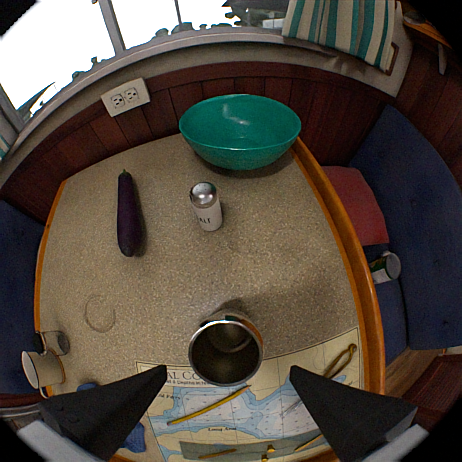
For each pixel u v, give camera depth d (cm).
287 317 21.1
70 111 24.9
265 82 32.6
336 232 25.9
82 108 26.2
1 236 27.9
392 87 23.7
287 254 25.2
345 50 14.1
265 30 20.7
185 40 18.4
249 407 14.9
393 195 40.5
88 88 22.3
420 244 29.7
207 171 34.1
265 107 32.6
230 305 22.7
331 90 32.9
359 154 53.8
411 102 20.6
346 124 44.7
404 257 37.1
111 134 37.3
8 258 30.5
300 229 26.8
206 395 16.4
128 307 23.1
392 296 38.3
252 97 32.1
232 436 12.0
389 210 43.7
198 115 32.8
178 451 9.7
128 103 28.9
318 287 22.4
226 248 26.5
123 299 23.8
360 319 18.8
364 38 9.6
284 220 27.8
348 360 15.6
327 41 15.4
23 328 27.2
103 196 34.5
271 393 15.8
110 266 26.5
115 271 26.0
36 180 36.7
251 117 35.9
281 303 22.1
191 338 11.7
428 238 26.1
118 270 26.1
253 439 11.3
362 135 48.9
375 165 46.3
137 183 34.8
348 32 9.7
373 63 13.4
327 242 25.3
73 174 43.7
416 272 30.6
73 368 16.6
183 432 12.5
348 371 15.0
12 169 25.4
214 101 32.8
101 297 23.9
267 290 23.1
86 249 28.5
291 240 26.1
